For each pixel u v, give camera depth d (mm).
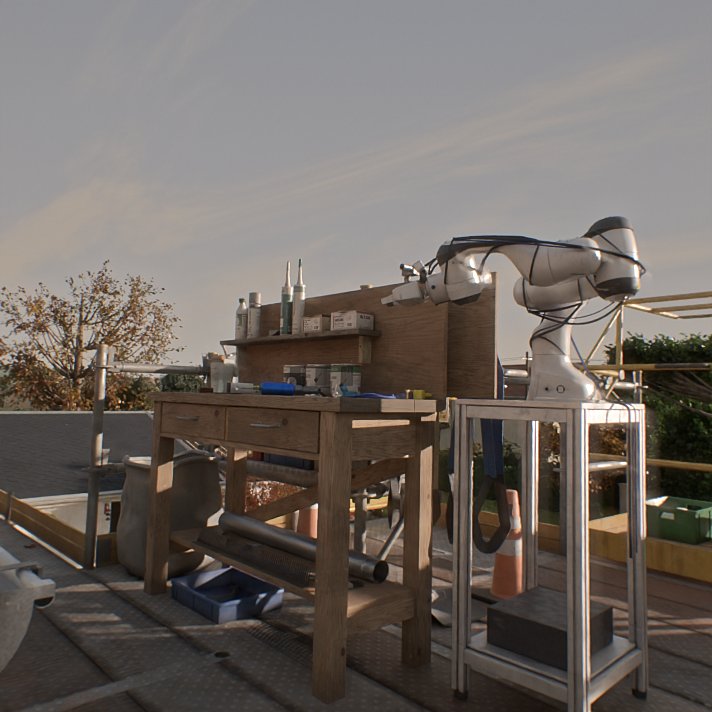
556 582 2944
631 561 1871
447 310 2083
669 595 2812
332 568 1760
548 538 3547
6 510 4042
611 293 1549
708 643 2275
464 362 2160
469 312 2158
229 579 2760
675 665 2074
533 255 1574
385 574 2073
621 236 1548
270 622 2328
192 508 2877
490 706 1752
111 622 2299
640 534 1859
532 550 2094
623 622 2450
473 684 1879
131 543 2796
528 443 2126
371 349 2326
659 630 2381
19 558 3126
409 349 2180
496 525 3812
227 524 2702
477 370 2116
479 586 2840
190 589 2455
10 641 511
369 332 2251
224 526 2726
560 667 1660
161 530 2634
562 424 3503
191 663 1970
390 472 2216
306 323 2469
